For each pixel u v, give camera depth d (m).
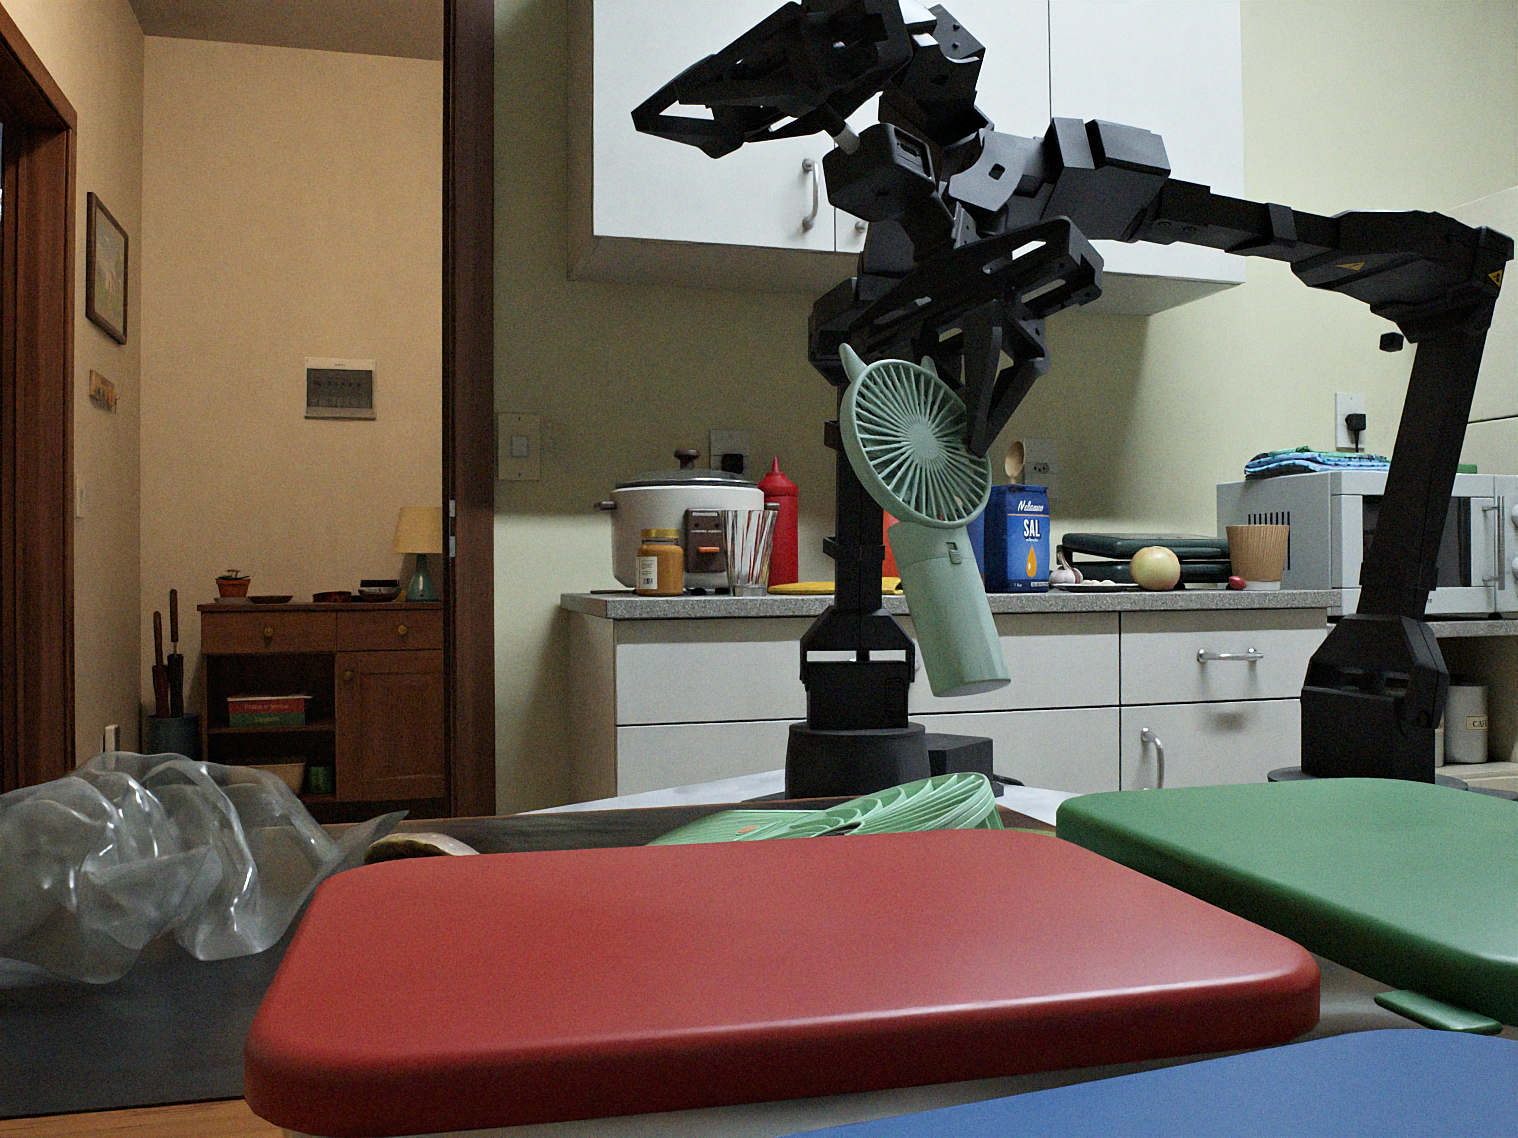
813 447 2.359
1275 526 2.078
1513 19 2.835
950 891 0.254
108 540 3.801
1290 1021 0.197
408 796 4.225
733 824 0.492
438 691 4.259
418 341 4.530
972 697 1.887
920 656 1.864
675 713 1.762
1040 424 2.489
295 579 4.411
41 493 3.262
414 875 0.269
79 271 3.442
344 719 4.169
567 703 2.231
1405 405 0.850
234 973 0.414
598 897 0.251
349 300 4.464
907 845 0.297
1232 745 2.013
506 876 0.268
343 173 4.459
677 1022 0.180
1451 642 2.510
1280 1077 0.158
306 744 4.404
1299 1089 0.154
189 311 4.317
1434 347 0.838
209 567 4.333
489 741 2.182
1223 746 2.008
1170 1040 0.192
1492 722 2.411
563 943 0.219
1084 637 1.939
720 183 1.990
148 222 4.280
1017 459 2.363
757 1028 0.179
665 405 2.282
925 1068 0.183
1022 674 1.910
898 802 0.406
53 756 3.267
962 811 0.353
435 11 4.143
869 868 0.274
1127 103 2.194
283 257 4.402
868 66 0.634
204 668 4.066
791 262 2.109
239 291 4.362
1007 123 2.129
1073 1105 0.150
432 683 4.250
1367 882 0.256
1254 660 2.025
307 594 4.422
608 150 1.941
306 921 0.234
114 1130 0.296
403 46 4.419
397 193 4.510
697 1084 0.175
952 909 0.240
